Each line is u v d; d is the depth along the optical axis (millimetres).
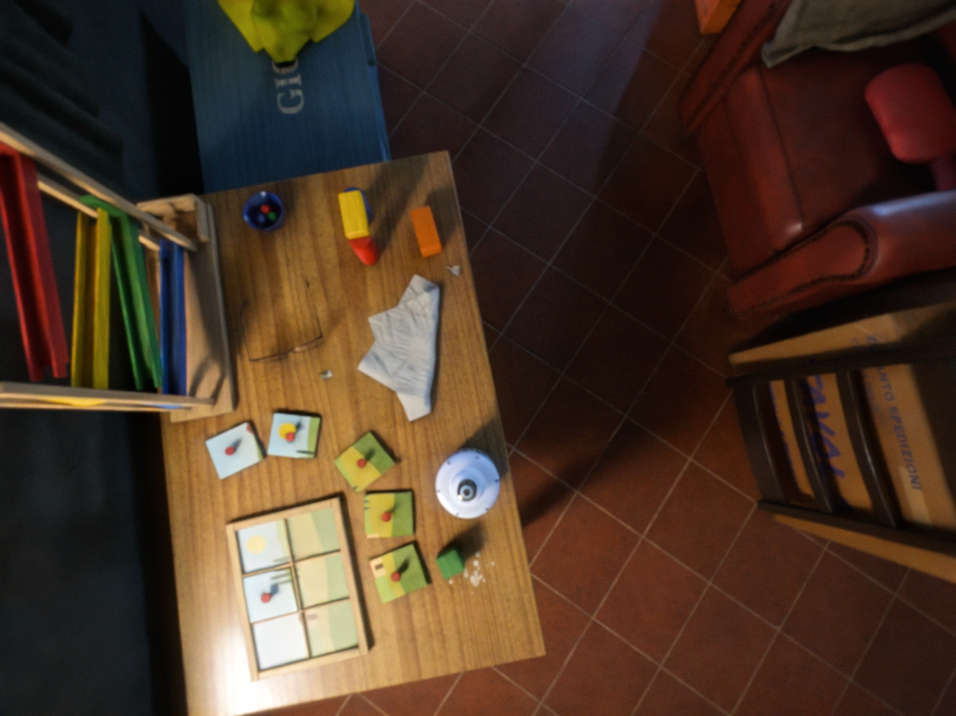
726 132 1193
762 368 1215
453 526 753
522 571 743
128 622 728
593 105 1485
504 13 1532
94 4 924
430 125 1481
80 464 695
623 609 1278
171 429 780
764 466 1153
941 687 1241
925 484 820
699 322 1383
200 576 748
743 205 1180
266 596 715
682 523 1307
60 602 625
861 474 898
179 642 828
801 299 1044
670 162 1454
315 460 770
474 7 1537
